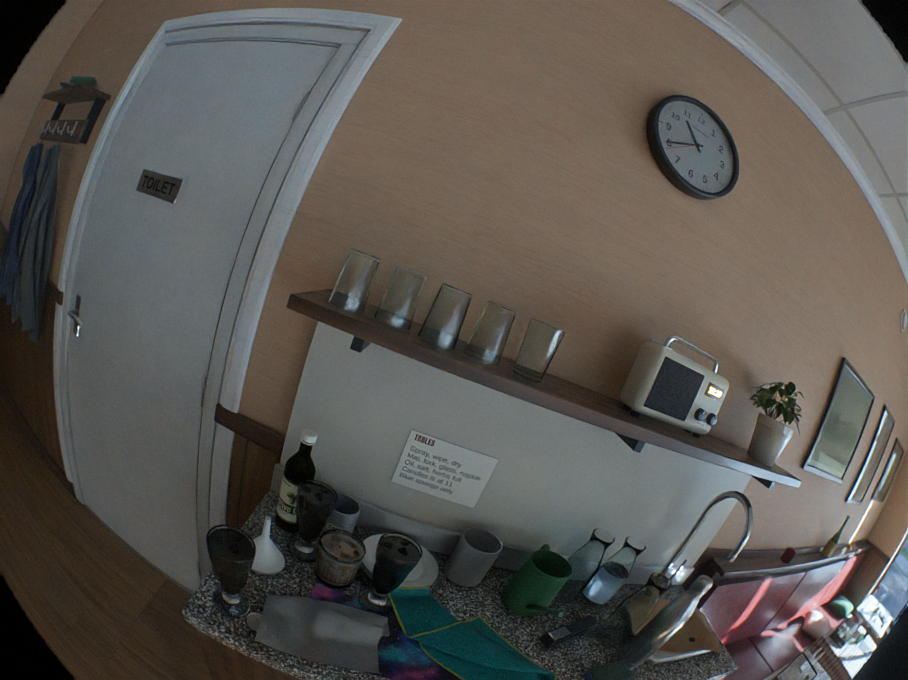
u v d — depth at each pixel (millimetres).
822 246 859
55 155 545
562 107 787
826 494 1043
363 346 637
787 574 963
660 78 773
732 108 786
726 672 476
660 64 765
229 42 710
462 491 878
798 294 880
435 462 864
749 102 781
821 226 849
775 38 577
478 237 828
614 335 872
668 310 868
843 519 1117
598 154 807
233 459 882
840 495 1065
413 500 880
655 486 906
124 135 726
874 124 470
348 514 829
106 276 798
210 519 901
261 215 794
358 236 818
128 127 723
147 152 750
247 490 897
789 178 822
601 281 852
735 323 882
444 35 744
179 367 854
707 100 783
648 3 723
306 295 620
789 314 888
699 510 933
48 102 570
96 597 546
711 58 756
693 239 844
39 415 835
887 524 1053
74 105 636
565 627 672
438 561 860
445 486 874
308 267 823
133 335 833
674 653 602
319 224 809
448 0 723
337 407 839
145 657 485
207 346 849
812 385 933
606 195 823
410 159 796
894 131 367
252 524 696
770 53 672
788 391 781
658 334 876
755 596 928
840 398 939
